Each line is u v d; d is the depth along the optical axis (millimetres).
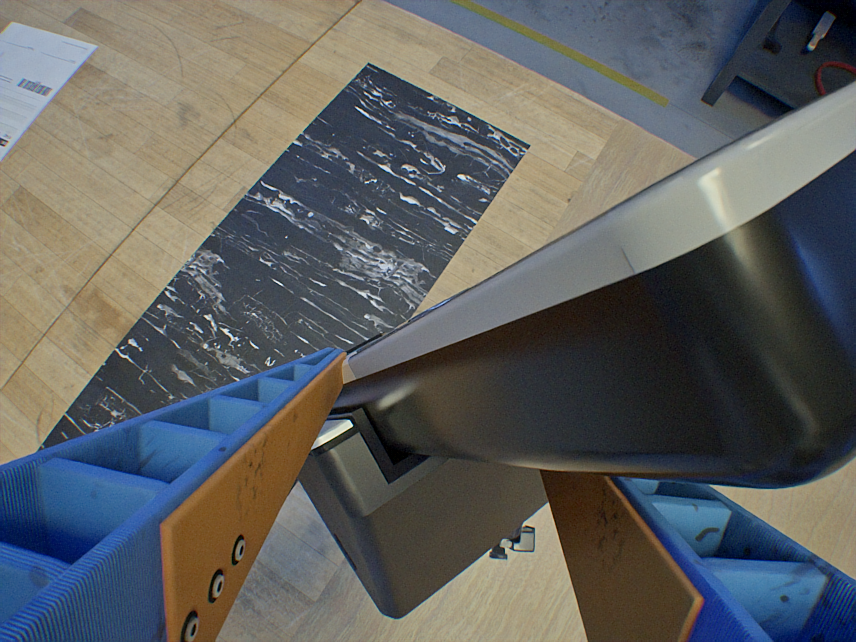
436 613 461
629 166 638
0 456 491
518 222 606
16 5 723
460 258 587
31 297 553
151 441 57
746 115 1715
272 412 69
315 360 109
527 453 60
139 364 531
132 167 615
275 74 672
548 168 634
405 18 716
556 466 57
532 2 1854
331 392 107
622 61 1768
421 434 89
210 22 705
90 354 533
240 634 449
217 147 628
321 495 139
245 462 57
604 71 1745
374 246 587
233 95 657
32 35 696
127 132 634
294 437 79
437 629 456
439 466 118
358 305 563
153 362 532
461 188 618
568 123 660
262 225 592
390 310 562
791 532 493
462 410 70
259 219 594
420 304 567
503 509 157
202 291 562
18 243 575
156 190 605
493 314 52
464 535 148
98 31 698
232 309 556
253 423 63
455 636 455
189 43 690
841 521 497
